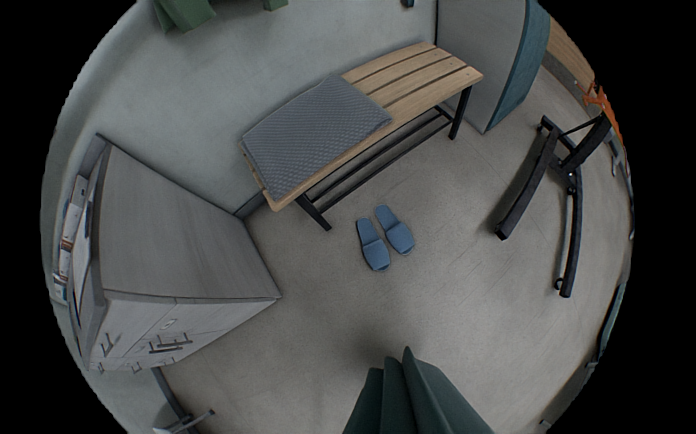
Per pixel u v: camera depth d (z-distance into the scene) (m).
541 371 0.561
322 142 0.634
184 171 0.698
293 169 0.624
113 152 0.374
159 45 0.281
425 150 1.066
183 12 0.193
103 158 0.322
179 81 0.425
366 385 0.509
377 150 1.121
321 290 0.980
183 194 0.714
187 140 0.609
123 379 0.592
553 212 0.800
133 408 0.457
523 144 0.945
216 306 0.560
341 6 0.479
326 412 0.789
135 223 0.393
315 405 0.811
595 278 0.571
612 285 0.437
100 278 0.214
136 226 0.393
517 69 0.520
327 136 0.638
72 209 0.250
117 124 0.355
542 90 1.002
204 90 0.509
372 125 0.611
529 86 0.784
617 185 0.555
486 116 0.889
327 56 0.659
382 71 0.713
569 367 0.454
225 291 0.627
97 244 0.238
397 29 0.657
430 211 0.976
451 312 0.828
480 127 0.990
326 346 0.899
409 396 0.404
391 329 0.866
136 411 0.460
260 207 1.171
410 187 1.028
